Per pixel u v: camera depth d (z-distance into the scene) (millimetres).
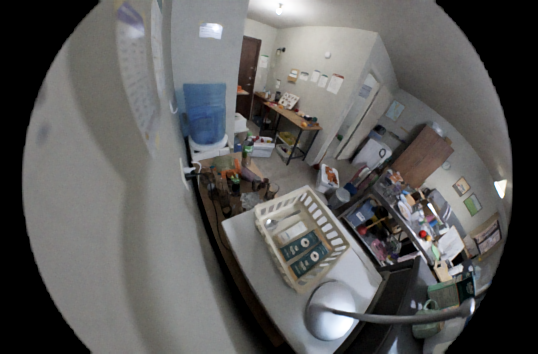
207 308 121
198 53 557
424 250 688
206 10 355
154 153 156
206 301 133
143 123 123
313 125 1881
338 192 1689
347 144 2571
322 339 147
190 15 339
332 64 1381
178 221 190
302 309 199
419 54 510
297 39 1593
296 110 2190
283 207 357
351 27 861
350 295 218
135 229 67
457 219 1257
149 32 98
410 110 2029
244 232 299
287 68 2079
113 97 54
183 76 621
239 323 218
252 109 3119
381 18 419
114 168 58
